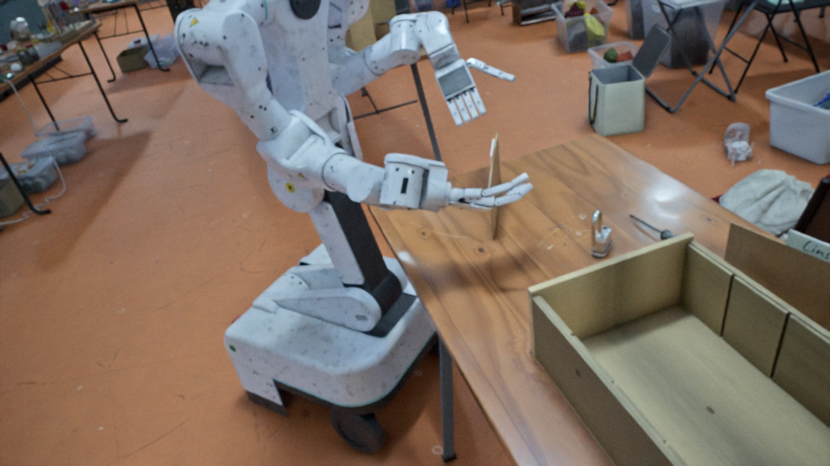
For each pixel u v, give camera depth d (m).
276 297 1.840
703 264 0.928
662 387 0.881
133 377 2.231
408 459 1.735
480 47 5.138
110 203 3.604
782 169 2.731
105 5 5.646
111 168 4.097
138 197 3.614
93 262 3.022
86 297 2.754
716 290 0.917
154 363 2.280
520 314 1.076
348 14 1.443
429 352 2.093
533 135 3.466
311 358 1.618
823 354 0.754
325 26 1.334
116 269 2.926
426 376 1.999
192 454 1.878
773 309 0.814
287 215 3.117
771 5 3.357
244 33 1.105
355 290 1.631
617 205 1.328
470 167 3.249
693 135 3.150
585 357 0.781
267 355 1.712
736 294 0.876
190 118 4.753
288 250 2.821
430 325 1.809
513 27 5.511
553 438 0.845
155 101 5.324
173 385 2.159
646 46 3.253
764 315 0.834
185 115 4.840
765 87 3.514
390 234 1.377
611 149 1.558
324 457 1.788
